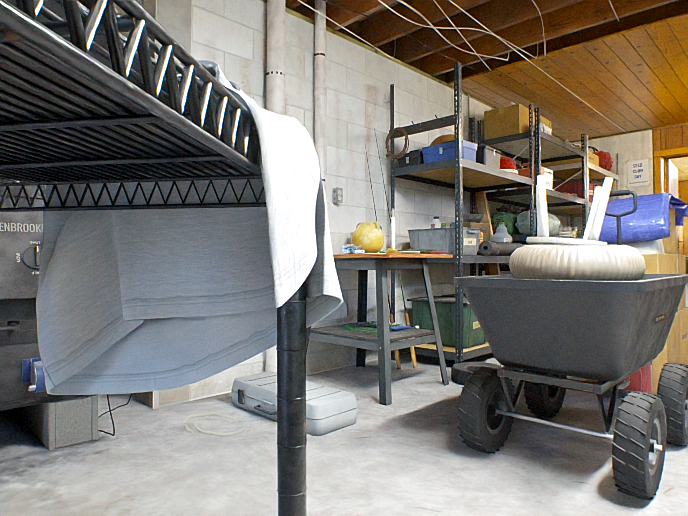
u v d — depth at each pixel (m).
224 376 2.726
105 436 2.037
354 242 3.032
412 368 3.370
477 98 4.783
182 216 0.550
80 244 0.557
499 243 3.688
